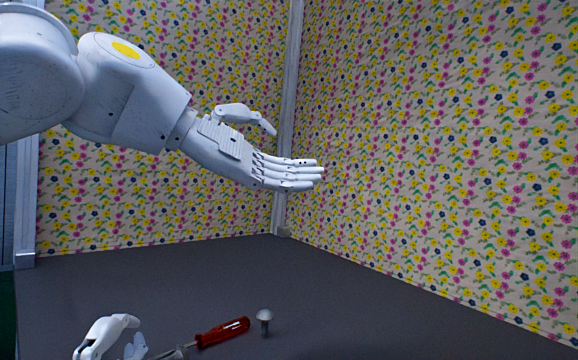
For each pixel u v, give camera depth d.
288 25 1.284
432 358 0.581
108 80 0.330
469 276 0.808
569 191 0.669
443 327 0.694
